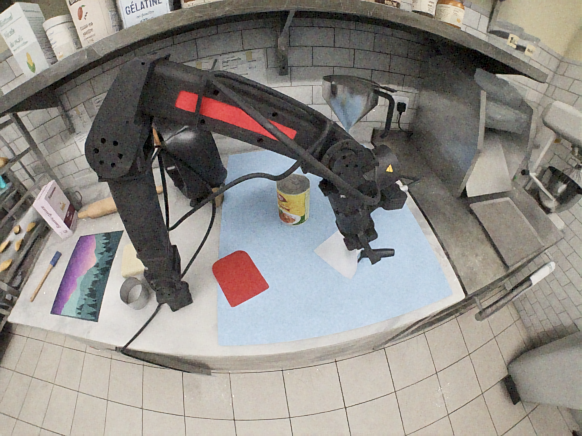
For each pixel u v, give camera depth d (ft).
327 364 3.373
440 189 2.107
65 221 1.678
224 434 2.363
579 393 1.028
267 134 0.695
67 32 0.851
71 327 1.068
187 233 1.801
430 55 1.942
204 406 2.726
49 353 2.685
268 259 1.604
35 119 1.544
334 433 2.382
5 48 0.858
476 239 1.608
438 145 2.137
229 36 1.716
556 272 2.302
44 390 2.078
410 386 2.806
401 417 2.400
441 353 3.130
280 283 1.470
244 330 1.241
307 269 1.538
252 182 2.210
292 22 1.688
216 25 1.592
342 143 0.781
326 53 1.988
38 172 2.088
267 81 2.178
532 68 1.148
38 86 0.833
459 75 1.455
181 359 1.855
